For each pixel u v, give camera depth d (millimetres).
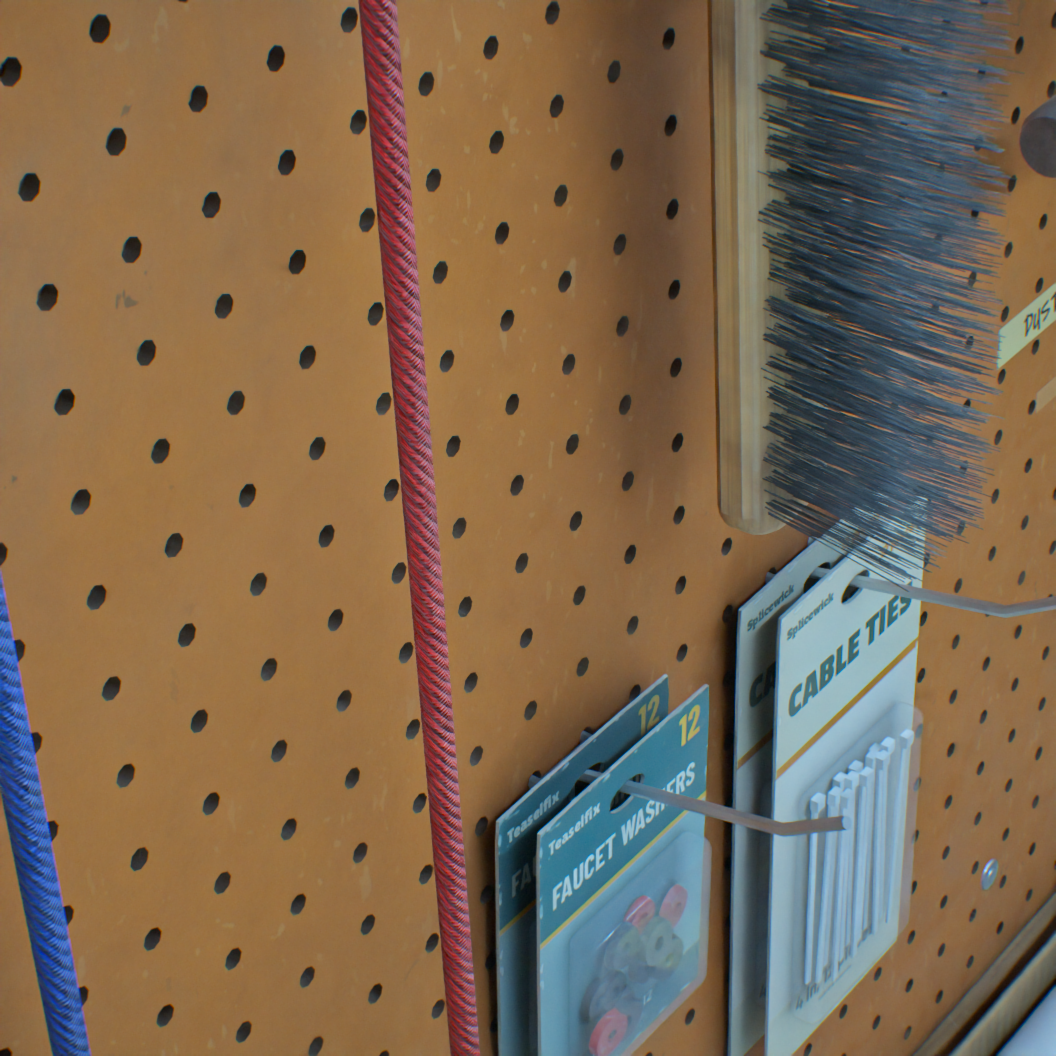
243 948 699
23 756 535
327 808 711
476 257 690
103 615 615
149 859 656
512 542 745
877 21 664
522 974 810
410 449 614
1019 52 908
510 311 712
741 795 890
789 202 709
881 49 650
